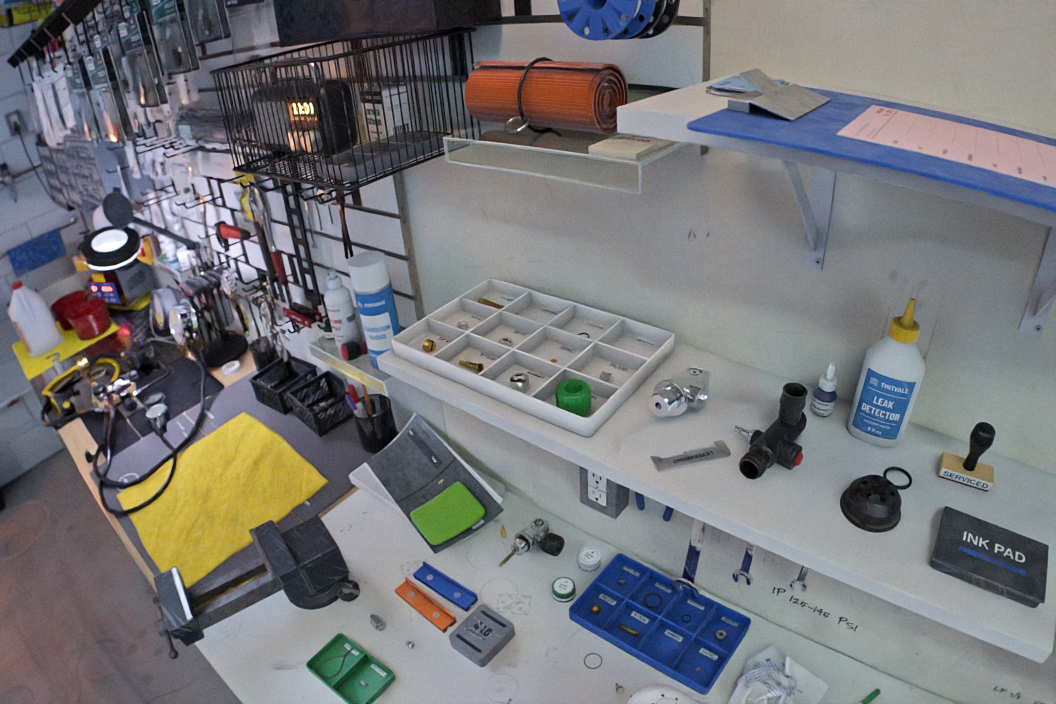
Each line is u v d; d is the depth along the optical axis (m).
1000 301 0.488
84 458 1.348
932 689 0.746
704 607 0.944
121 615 1.956
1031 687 0.624
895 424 0.560
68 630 1.875
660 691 0.550
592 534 1.105
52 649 1.795
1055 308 0.452
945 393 0.568
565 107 0.581
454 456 1.204
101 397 1.423
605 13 0.467
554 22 0.649
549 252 0.843
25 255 2.346
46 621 1.899
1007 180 0.257
